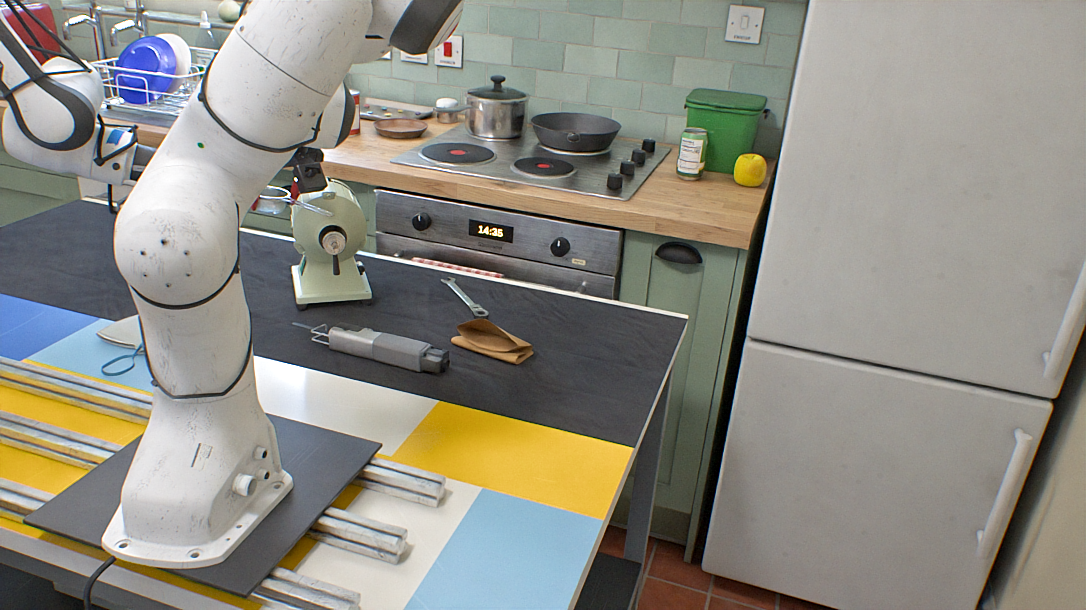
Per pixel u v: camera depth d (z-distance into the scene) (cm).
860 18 148.0
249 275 164.9
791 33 211.5
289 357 137.0
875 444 178.2
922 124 151.2
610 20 225.3
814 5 149.7
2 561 102.7
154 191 78.9
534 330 150.6
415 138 223.5
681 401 198.6
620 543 220.8
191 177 83.1
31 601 161.7
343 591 87.8
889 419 175.0
